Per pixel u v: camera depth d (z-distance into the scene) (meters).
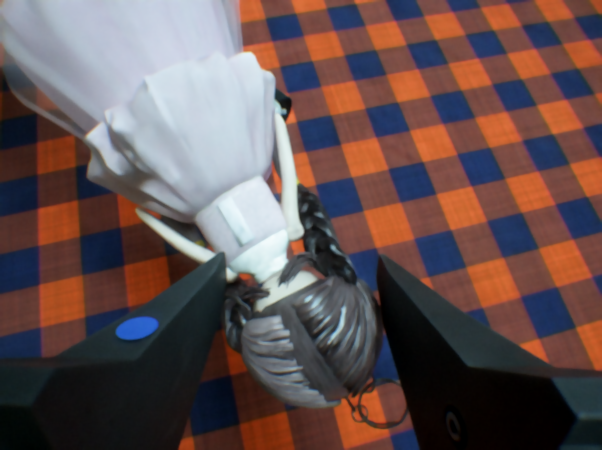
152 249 0.274
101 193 0.289
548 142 0.313
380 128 0.314
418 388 0.093
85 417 0.058
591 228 0.287
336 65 0.336
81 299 0.260
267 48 0.342
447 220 0.287
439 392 0.082
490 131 0.316
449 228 0.285
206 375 0.245
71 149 0.301
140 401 0.075
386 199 0.292
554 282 0.272
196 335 0.101
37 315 0.256
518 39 0.353
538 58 0.345
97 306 0.259
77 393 0.056
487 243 0.281
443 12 0.363
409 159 0.305
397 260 0.275
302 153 0.304
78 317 0.256
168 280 0.266
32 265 0.268
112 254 0.272
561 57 0.347
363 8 0.362
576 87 0.335
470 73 0.337
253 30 0.349
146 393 0.077
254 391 0.243
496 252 0.279
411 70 0.336
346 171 0.299
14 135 0.305
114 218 0.282
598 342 0.257
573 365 0.252
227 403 0.240
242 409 0.239
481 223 0.287
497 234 0.284
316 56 0.339
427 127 0.316
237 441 0.233
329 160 0.303
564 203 0.294
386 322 0.114
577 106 0.327
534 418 0.053
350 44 0.345
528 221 0.288
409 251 0.278
